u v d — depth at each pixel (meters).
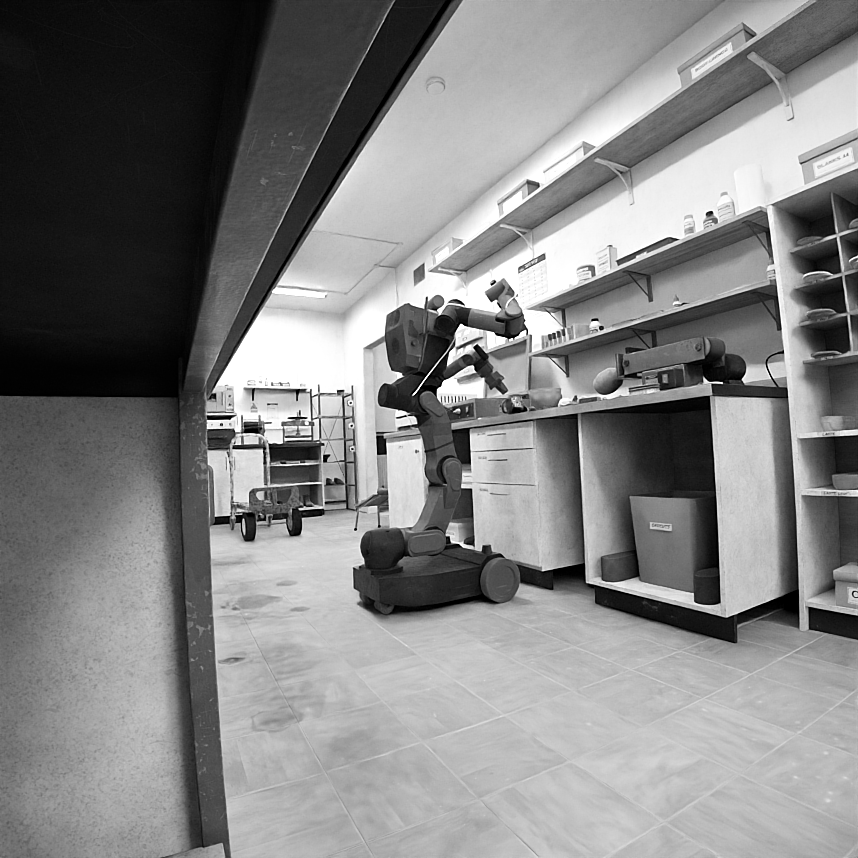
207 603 0.629
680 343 1.904
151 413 0.656
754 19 1.976
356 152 0.225
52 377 0.724
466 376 4.120
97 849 0.579
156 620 0.639
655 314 2.274
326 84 0.123
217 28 0.151
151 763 0.620
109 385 0.823
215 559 3.503
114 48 0.154
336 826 0.858
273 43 0.109
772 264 1.905
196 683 0.614
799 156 1.604
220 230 0.201
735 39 1.818
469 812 0.884
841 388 1.756
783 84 1.890
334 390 6.892
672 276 2.438
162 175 0.232
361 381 6.371
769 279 1.806
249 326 0.510
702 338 1.821
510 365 3.524
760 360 2.060
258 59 0.114
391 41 0.161
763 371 2.050
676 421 2.389
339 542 4.085
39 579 0.583
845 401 1.744
